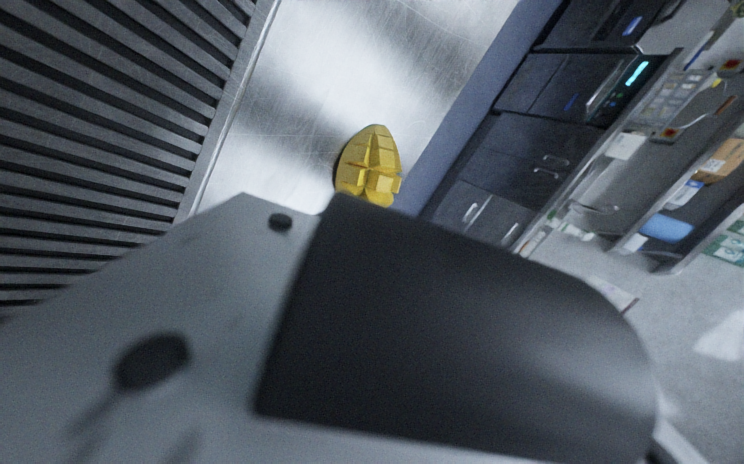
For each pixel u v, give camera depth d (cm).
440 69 25.5
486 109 188.9
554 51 166.7
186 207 14.5
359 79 20.3
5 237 10.6
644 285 156.8
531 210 155.5
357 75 20.0
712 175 135.5
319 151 21.8
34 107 9.1
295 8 14.9
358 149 22.8
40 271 12.2
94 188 11.7
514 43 163.5
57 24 8.5
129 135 11.4
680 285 147.3
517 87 176.5
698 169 137.8
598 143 138.1
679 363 142.1
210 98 12.5
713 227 129.7
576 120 149.1
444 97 28.4
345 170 23.4
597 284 170.9
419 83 24.7
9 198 10.0
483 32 26.4
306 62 17.0
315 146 21.3
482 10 24.5
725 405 129.8
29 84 8.8
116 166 11.5
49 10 8.4
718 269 139.5
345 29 17.4
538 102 165.2
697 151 153.1
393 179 25.8
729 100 120.6
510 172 168.3
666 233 142.7
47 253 12.0
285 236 5.2
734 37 152.2
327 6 15.9
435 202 210.3
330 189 25.3
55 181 10.6
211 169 14.6
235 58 12.0
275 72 16.2
